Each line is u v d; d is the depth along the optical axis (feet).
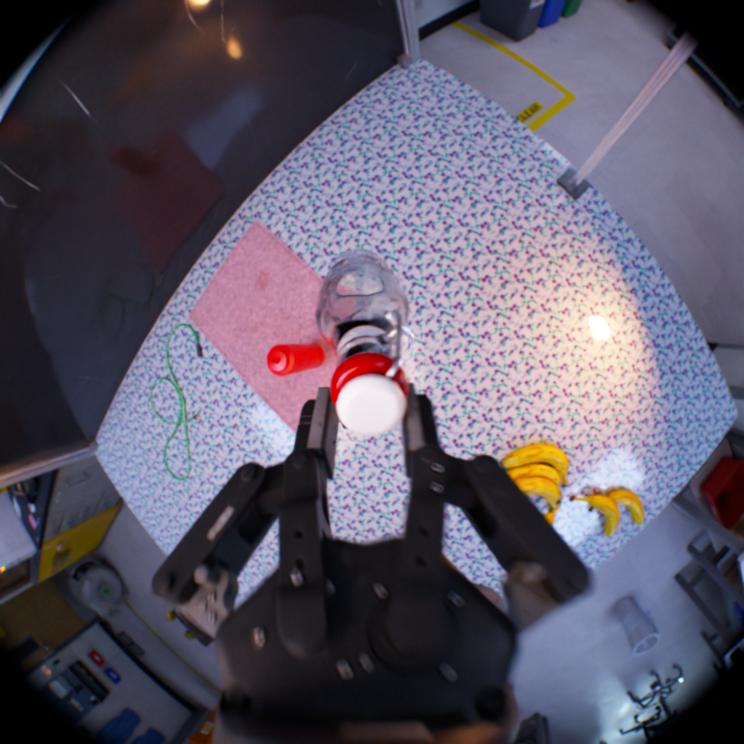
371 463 2.320
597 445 1.987
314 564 0.252
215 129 1.531
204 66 1.087
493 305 2.055
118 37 0.604
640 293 1.820
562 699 4.907
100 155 1.072
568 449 2.035
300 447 0.402
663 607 4.255
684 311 1.740
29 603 5.987
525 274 1.990
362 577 0.258
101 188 1.235
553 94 3.923
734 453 3.504
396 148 2.060
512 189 1.939
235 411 2.502
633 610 3.997
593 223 1.844
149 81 0.941
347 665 0.193
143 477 2.839
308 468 0.356
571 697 4.851
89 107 0.803
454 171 2.003
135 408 2.757
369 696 0.172
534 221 1.936
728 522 2.973
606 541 2.014
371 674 0.187
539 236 1.941
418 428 0.398
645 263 1.784
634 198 3.893
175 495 2.758
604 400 1.952
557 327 1.981
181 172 1.620
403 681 0.181
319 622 0.204
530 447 2.011
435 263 2.101
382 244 2.155
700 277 3.739
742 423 2.705
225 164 1.845
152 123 1.173
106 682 6.210
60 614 6.939
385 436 2.281
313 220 2.231
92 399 2.501
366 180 2.128
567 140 4.021
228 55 1.117
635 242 1.784
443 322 2.131
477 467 0.339
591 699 4.734
